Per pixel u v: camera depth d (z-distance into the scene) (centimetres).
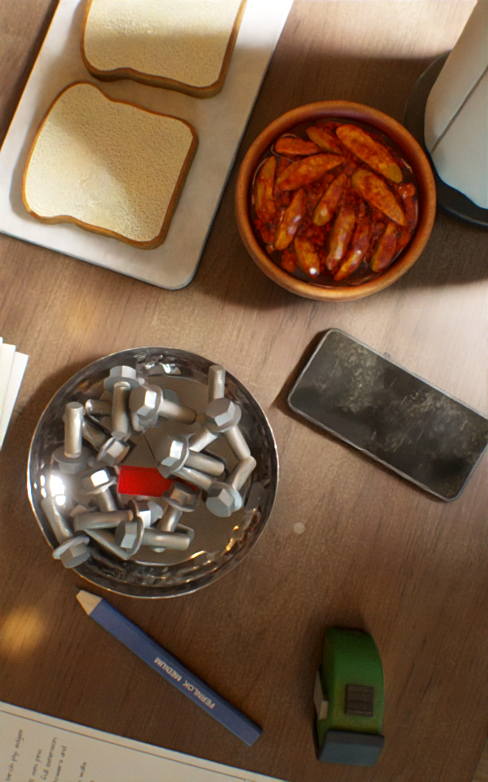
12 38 50.2
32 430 48.9
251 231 44.5
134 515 46.5
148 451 48.8
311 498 48.8
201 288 49.4
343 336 48.3
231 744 48.0
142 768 47.9
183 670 47.6
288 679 48.2
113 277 49.4
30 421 49.0
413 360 49.2
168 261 48.4
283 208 45.1
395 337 49.3
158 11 47.8
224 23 47.8
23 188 47.3
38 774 47.8
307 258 44.3
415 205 45.2
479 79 37.1
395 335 49.3
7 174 48.6
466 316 49.3
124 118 47.5
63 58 49.0
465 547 48.6
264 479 48.1
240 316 49.3
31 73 49.0
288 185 44.4
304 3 50.3
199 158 48.7
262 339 49.2
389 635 48.3
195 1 47.9
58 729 48.0
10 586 48.5
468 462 48.0
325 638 47.9
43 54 49.0
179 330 49.3
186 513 48.6
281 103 50.0
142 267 48.3
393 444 48.0
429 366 49.2
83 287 49.4
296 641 48.3
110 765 47.9
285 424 49.0
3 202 48.5
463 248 49.5
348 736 40.7
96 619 47.7
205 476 46.5
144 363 48.5
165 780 47.8
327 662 45.4
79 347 49.2
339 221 44.2
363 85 50.0
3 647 48.3
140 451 48.8
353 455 48.9
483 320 49.3
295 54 50.1
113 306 49.3
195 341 49.2
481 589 48.5
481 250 49.5
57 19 49.1
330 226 45.0
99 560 47.9
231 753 48.0
